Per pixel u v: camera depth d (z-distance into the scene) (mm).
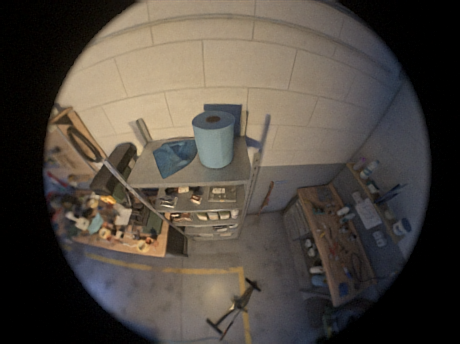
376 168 846
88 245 1407
